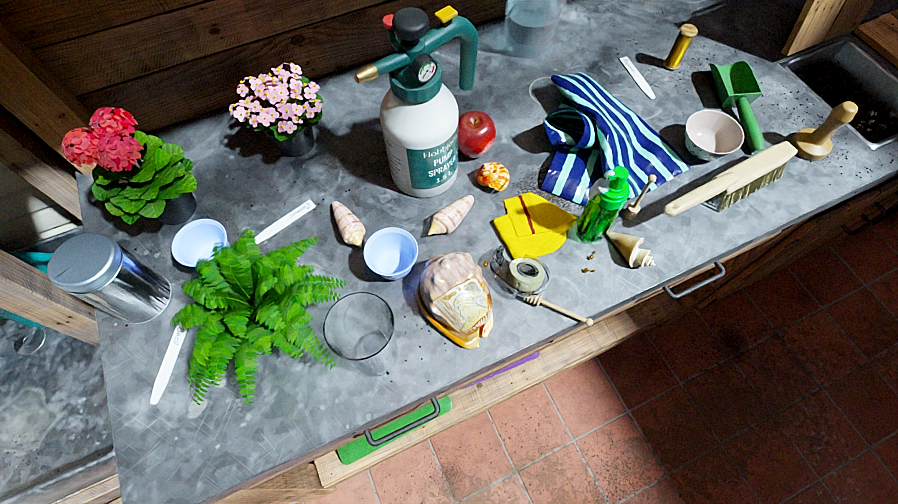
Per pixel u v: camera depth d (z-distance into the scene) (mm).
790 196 828
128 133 672
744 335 1641
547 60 978
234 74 875
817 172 850
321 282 656
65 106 743
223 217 816
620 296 747
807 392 1554
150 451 650
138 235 801
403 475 1452
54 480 780
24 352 963
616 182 652
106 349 714
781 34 1009
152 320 734
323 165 863
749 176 773
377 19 909
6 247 1024
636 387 1565
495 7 1008
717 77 909
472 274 682
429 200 828
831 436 1494
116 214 715
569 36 1010
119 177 689
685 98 930
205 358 587
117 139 636
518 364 1392
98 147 633
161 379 691
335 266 773
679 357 1608
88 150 634
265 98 777
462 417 1347
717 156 820
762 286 1722
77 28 704
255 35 833
